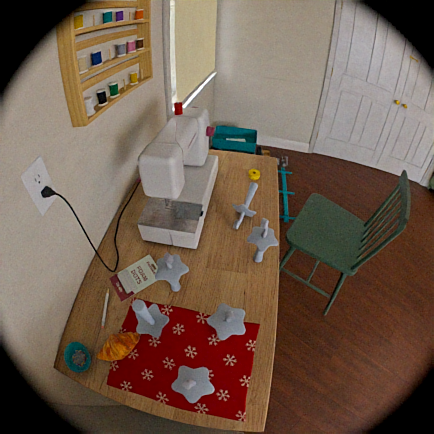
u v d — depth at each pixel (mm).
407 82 1486
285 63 1779
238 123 2363
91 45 373
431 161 2028
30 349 309
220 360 459
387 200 968
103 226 671
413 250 1579
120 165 723
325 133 2250
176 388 332
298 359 1071
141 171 513
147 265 616
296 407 873
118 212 744
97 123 537
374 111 1892
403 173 836
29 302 338
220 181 867
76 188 507
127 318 509
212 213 758
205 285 589
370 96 1784
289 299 1328
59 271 459
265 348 480
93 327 478
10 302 277
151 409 360
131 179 826
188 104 1259
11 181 280
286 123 2265
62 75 330
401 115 1797
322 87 1876
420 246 1610
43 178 371
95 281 567
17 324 286
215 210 767
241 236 701
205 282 595
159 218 628
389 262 1502
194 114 659
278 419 831
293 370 1028
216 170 845
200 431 638
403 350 1003
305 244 1050
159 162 489
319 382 963
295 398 911
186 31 912
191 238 620
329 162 2369
